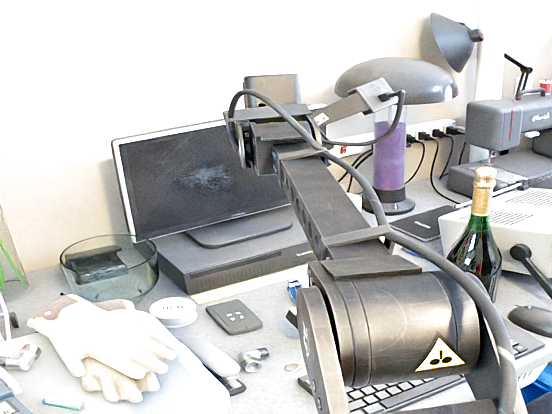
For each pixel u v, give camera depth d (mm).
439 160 1812
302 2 1378
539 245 1112
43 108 1220
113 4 1186
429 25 1574
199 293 1230
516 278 1236
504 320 1075
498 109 1449
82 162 1315
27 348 836
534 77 1851
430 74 1297
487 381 303
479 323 309
